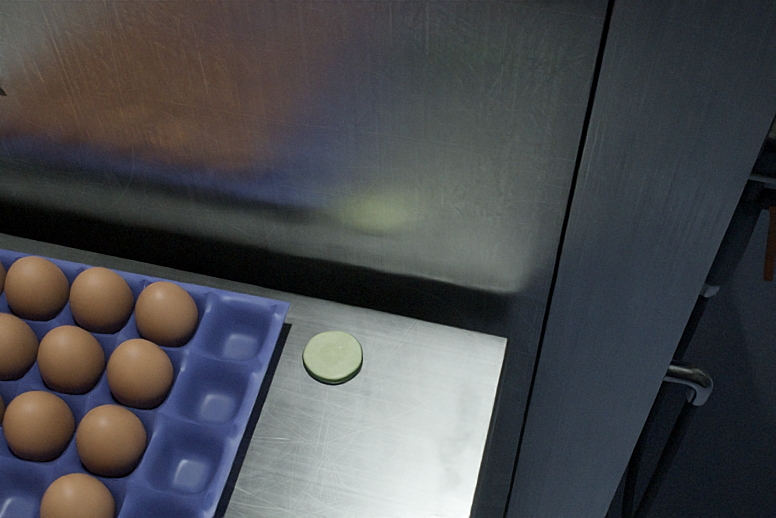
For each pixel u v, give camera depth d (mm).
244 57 560
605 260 619
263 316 672
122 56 586
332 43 534
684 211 565
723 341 1770
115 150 662
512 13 486
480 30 500
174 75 587
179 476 618
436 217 629
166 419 614
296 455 628
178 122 621
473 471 619
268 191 654
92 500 557
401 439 634
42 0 566
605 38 541
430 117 559
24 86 633
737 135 510
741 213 745
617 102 514
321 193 641
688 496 1583
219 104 598
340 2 510
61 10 569
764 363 1739
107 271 658
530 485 904
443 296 698
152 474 602
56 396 612
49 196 729
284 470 621
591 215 589
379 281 704
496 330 715
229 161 639
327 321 693
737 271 1869
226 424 615
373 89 553
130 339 654
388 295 716
